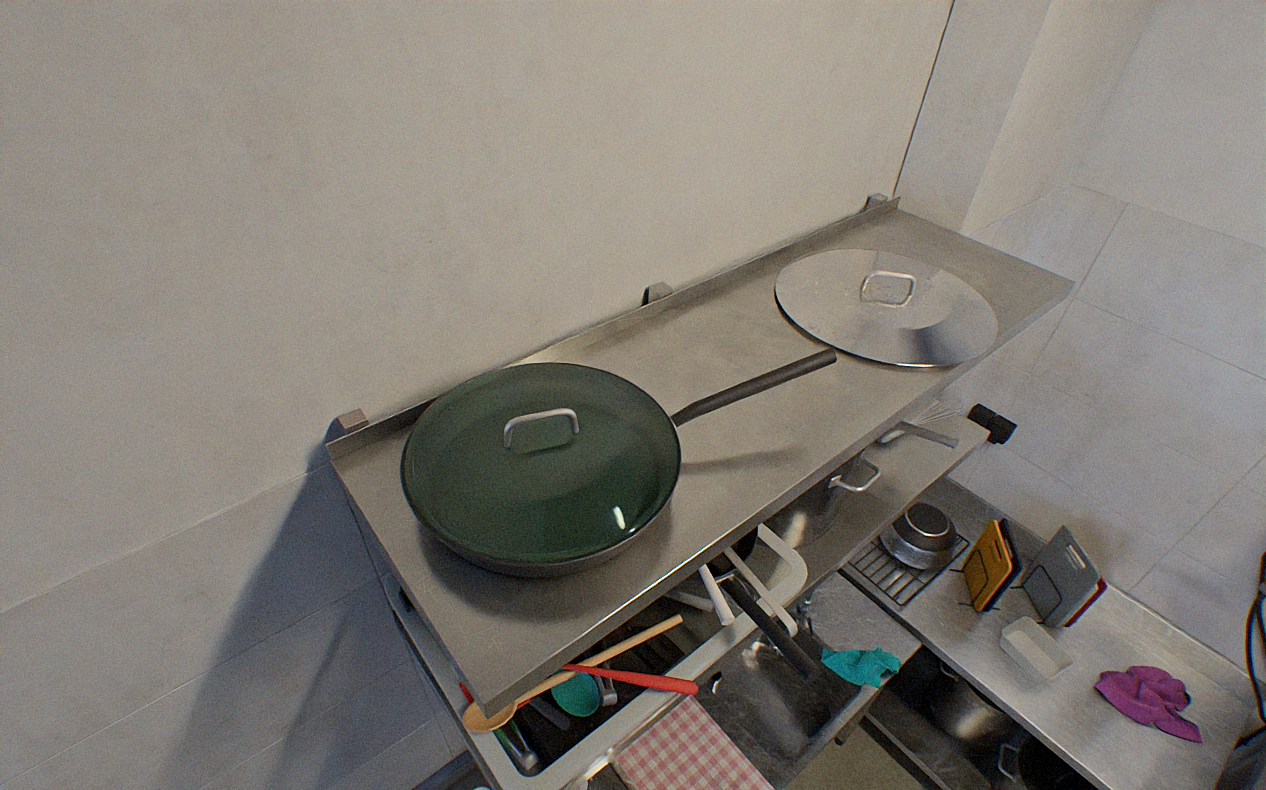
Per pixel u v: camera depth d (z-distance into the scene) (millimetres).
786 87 1119
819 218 1419
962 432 1572
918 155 1478
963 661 2031
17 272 587
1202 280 1630
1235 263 1564
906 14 1220
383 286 839
